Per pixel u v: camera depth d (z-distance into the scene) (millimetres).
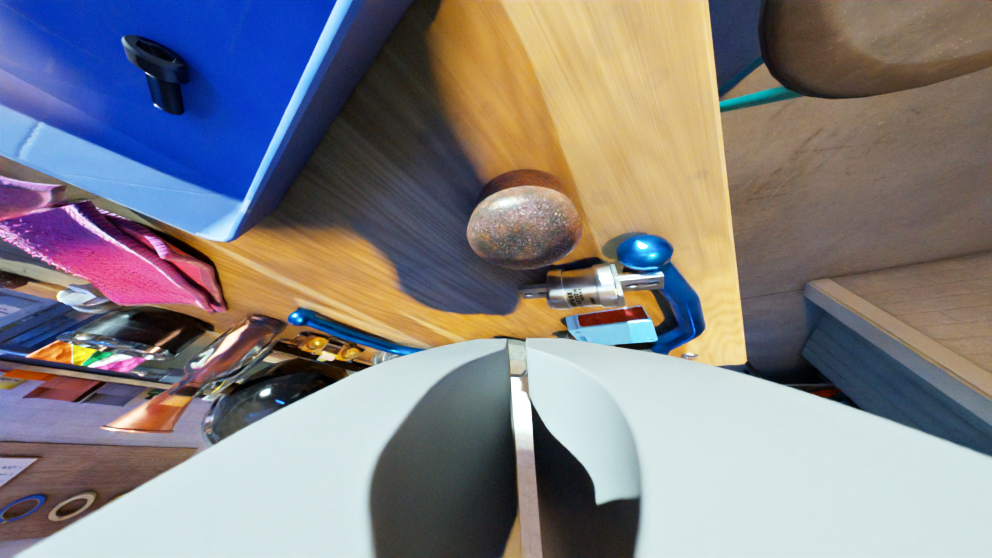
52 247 131
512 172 80
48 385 1095
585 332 161
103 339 212
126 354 256
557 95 63
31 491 1073
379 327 234
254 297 203
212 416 293
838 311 1009
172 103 68
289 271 159
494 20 53
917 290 885
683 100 62
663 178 80
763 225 859
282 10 54
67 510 1105
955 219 767
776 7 178
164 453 1362
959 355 735
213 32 58
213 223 96
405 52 59
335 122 75
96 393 1231
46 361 993
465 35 56
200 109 74
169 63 59
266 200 82
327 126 70
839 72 196
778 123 602
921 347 785
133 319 231
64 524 1091
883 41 177
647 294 138
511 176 76
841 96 217
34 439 1137
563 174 82
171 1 54
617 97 63
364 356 349
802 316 1333
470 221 70
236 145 83
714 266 113
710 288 127
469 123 71
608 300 99
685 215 91
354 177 92
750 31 479
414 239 118
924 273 905
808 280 1080
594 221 98
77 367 1036
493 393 51
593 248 111
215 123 77
